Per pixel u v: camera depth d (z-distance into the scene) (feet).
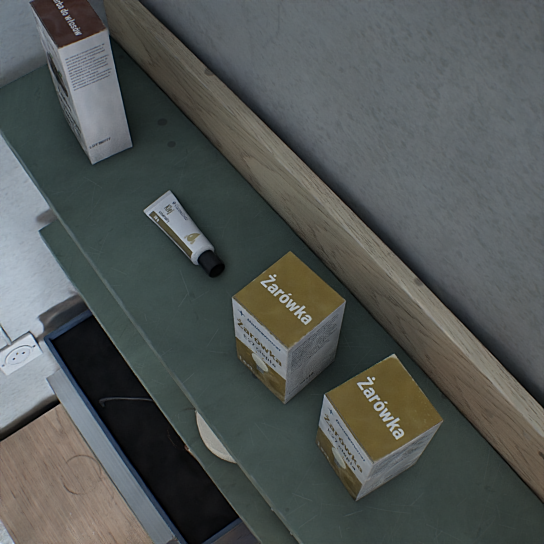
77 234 2.337
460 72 1.471
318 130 2.127
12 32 2.655
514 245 1.637
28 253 3.683
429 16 1.452
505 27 1.292
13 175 3.218
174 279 2.254
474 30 1.366
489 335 1.940
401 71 1.639
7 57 2.726
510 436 1.870
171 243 2.322
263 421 2.019
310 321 1.772
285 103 2.206
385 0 1.540
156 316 2.186
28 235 3.583
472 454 1.971
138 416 3.823
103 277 2.256
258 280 1.830
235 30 2.211
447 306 2.051
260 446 1.981
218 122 2.399
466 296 1.935
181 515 3.552
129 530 4.409
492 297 1.830
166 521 3.503
